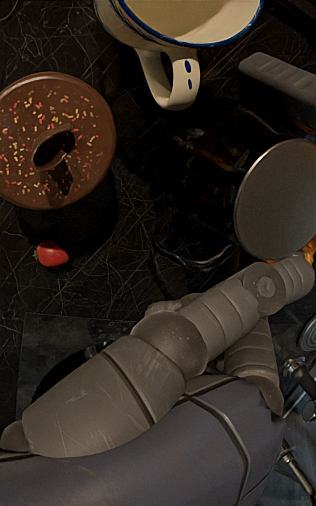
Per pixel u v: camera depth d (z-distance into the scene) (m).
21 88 0.158
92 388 0.067
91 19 0.209
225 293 0.093
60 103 0.169
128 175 0.283
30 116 0.167
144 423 0.064
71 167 0.189
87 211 0.286
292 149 0.174
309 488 0.418
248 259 0.376
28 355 0.340
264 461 0.068
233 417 0.067
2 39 0.194
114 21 0.151
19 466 0.051
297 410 0.595
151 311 0.140
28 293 0.304
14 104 0.161
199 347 0.081
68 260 0.302
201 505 0.056
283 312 0.450
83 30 0.212
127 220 0.303
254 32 0.251
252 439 0.065
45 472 0.051
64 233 0.288
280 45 0.264
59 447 0.057
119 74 0.239
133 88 0.248
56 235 0.287
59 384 0.072
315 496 0.402
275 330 0.466
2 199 0.255
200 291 0.374
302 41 0.267
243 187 0.175
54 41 0.210
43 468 0.052
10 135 0.168
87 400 0.064
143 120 0.264
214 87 0.268
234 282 0.096
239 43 0.253
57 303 0.320
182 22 0.211
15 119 0.165
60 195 0.195
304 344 0.506
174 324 0.082
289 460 0.474
